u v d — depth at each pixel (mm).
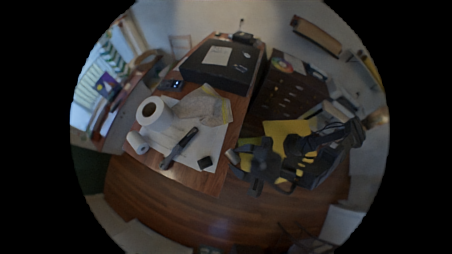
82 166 522
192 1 507
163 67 1527
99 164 854
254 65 490
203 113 435
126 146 399
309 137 469
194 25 785
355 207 736
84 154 579
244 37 583
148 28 782
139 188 1051
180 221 983
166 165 368
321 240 501
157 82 1522
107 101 853
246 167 1284
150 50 1125
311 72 729
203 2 522
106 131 789
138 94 1175
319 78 732
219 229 996
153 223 906
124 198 946
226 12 610
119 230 464
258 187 188
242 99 537
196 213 1048
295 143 547
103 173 925
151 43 1047
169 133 444
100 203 690
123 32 624
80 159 499
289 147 600
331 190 1221
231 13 613
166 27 803
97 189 744
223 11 604
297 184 178
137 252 361
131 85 1028
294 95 874
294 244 598
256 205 1137
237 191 1187
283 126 663
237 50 532
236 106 519
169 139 435
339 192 1202
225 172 411
